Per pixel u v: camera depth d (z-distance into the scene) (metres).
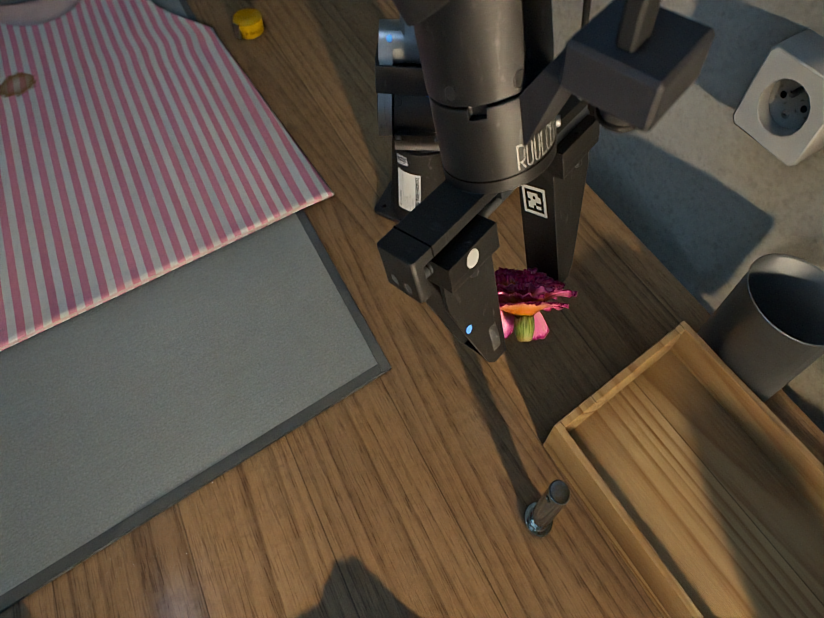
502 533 0.411
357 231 0.568
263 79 0.703
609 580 0.395
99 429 0.445
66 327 0.496
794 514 0.415
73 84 0.678
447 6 0.182
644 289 0.535
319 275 0.533
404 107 0.465
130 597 0.383
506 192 0.243
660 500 0.418
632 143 0.594
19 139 0.622
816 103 0.379
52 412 0.452
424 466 0.437
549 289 0.282
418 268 0.215
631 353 0.496
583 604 0.386
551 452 0.438
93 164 0.603
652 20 0.156
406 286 0.229
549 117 0.209
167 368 0.476
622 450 0.439
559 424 0.415
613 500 0.386
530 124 0.204
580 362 0.490
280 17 0.782
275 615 0.379
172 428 0.447
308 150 0.633
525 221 0.302
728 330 0.440
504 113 0.204
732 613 0.378
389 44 0.446
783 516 0.414
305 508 0.418
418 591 0.389
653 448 0.440
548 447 0.439
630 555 0.389
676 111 0.529
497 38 0.186
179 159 0.610
